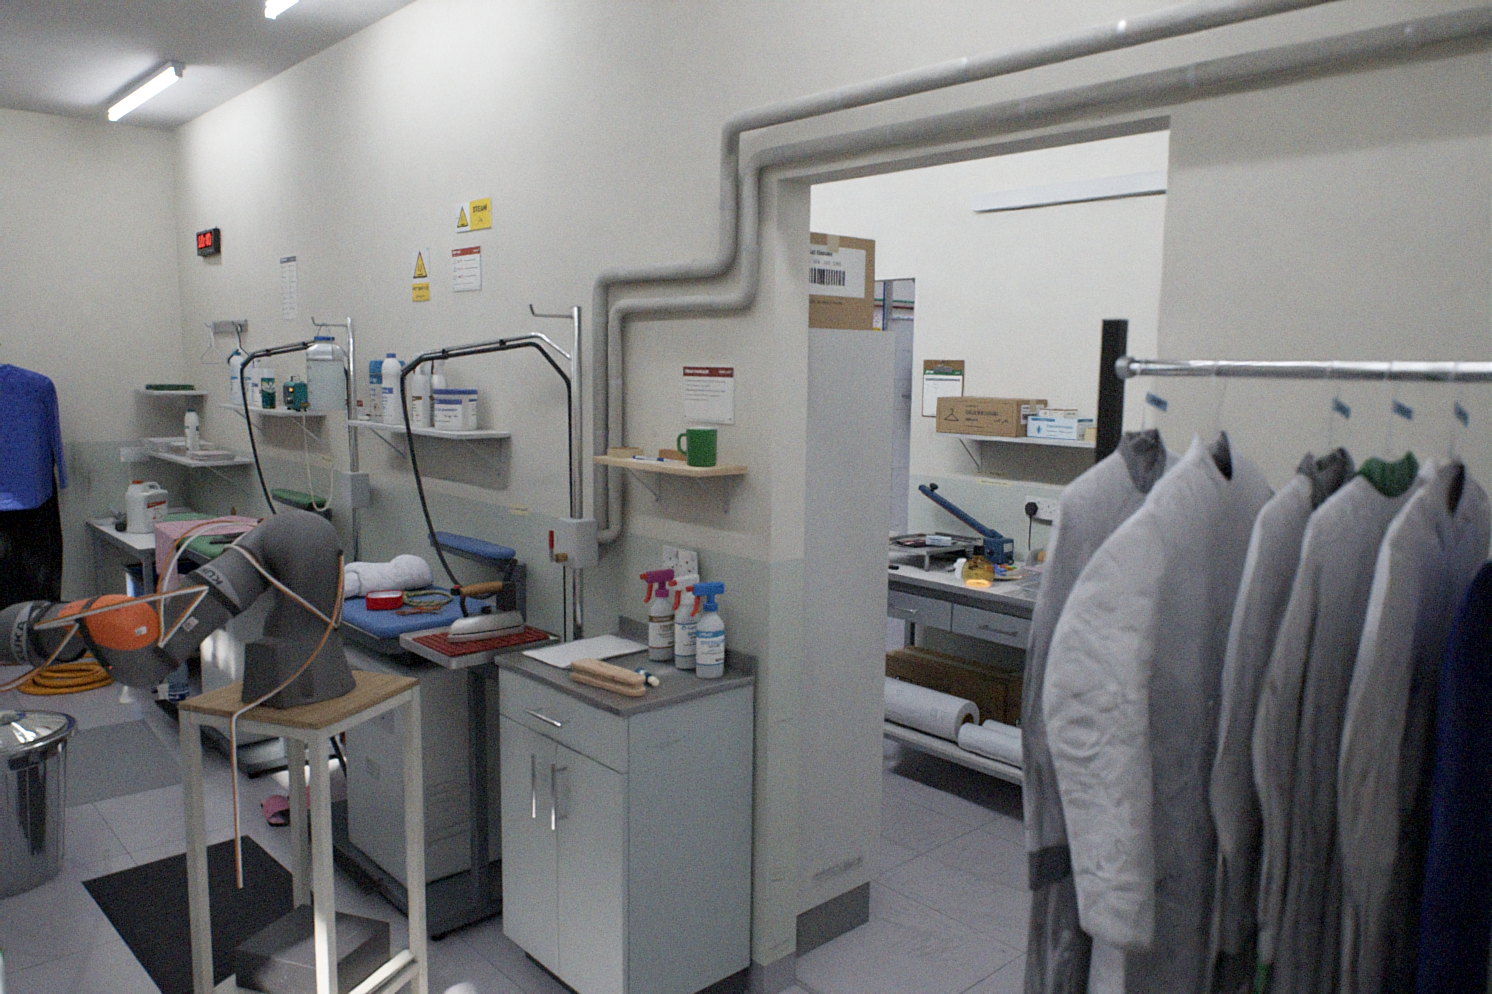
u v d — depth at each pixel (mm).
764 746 2807
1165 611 1409
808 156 2483
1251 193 1793
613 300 3154
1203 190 1852
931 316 4839
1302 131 1728
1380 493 1341
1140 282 4096
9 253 5812
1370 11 1643
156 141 6230
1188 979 1487
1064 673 1364
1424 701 1305
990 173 4553
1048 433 4261
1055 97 1993
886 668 4756
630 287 3088
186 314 6319
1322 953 1386
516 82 3457
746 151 2688
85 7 4042
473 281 3755
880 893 3482
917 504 4979
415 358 3489
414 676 3243
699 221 2842
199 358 6195
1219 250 1840
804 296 2721
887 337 3073
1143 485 1601
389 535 4441
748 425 2759
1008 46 2114
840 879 3180
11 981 2931
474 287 3753
